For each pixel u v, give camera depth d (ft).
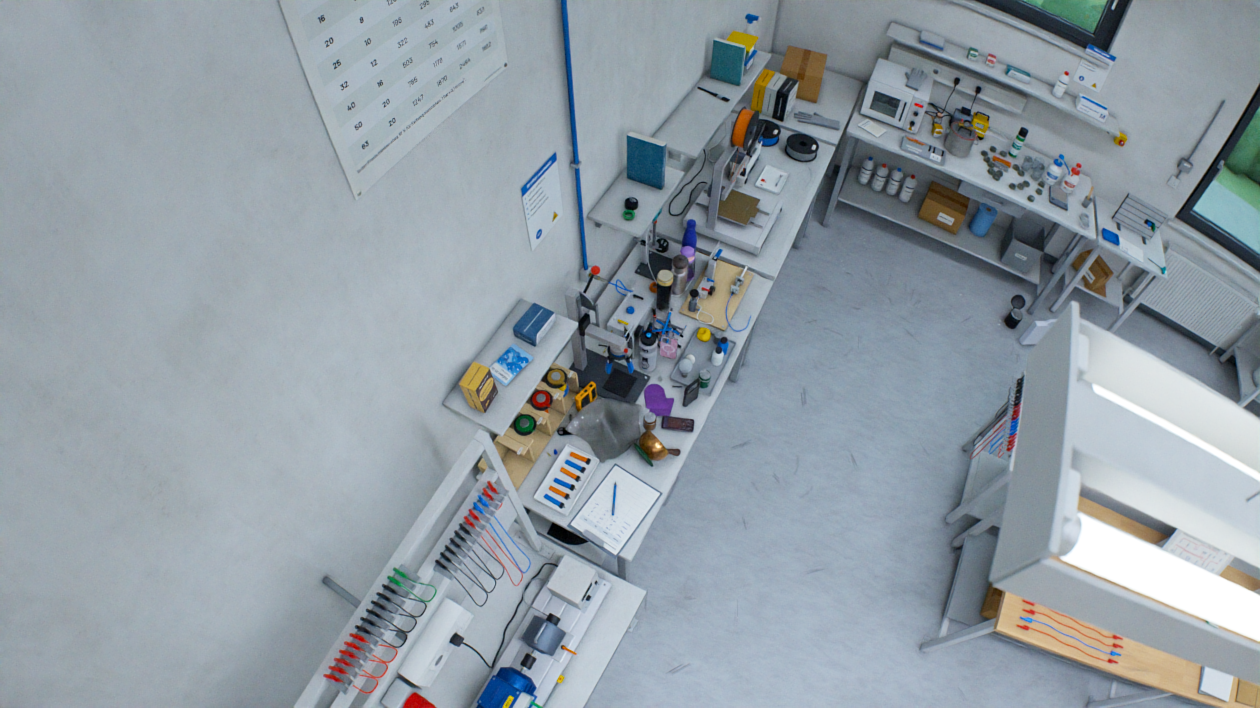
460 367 6.576
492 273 6.422
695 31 8.805
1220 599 0.767
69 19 1.727
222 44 2.609
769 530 10.302
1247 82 7.413
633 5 6.676
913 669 8.782
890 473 10.826
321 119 3.526
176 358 3.142
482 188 5.598
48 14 1.610
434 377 6.152
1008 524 0.973
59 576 2.550
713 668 9.002
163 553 3.414
